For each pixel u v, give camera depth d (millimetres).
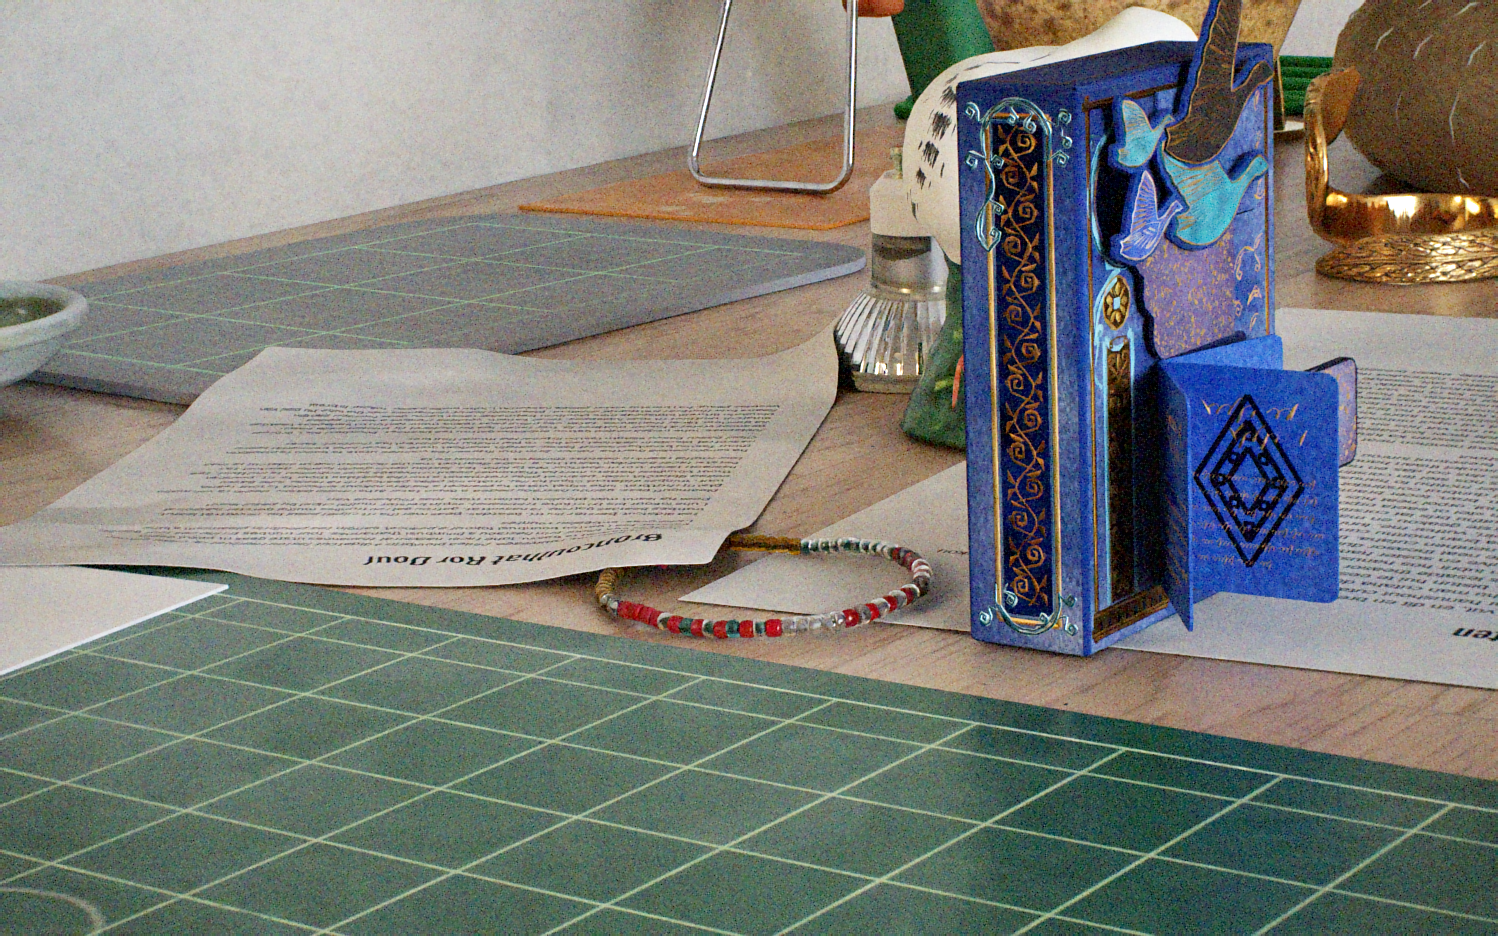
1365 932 404
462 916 423
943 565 595
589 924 418
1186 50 558
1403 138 974
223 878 441
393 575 605
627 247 954
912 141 684
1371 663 524
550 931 416
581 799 467
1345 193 904
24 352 755
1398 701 505
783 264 913
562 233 986
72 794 479
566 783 474
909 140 686
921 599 573
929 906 419
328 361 798
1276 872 426
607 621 570
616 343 825
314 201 1058
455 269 929
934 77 1139
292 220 1051
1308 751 474
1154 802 455
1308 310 825
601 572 603
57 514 665
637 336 833
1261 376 531
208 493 678
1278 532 535
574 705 512
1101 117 519
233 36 1022
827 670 535
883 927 413
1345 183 1038
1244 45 561
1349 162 1084
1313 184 876
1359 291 851
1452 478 644
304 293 900
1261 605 560
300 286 912
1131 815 450
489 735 498
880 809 457
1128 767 470
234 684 531
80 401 782
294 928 421
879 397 746
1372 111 990
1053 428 528
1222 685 518
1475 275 858
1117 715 505
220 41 1018
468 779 478
